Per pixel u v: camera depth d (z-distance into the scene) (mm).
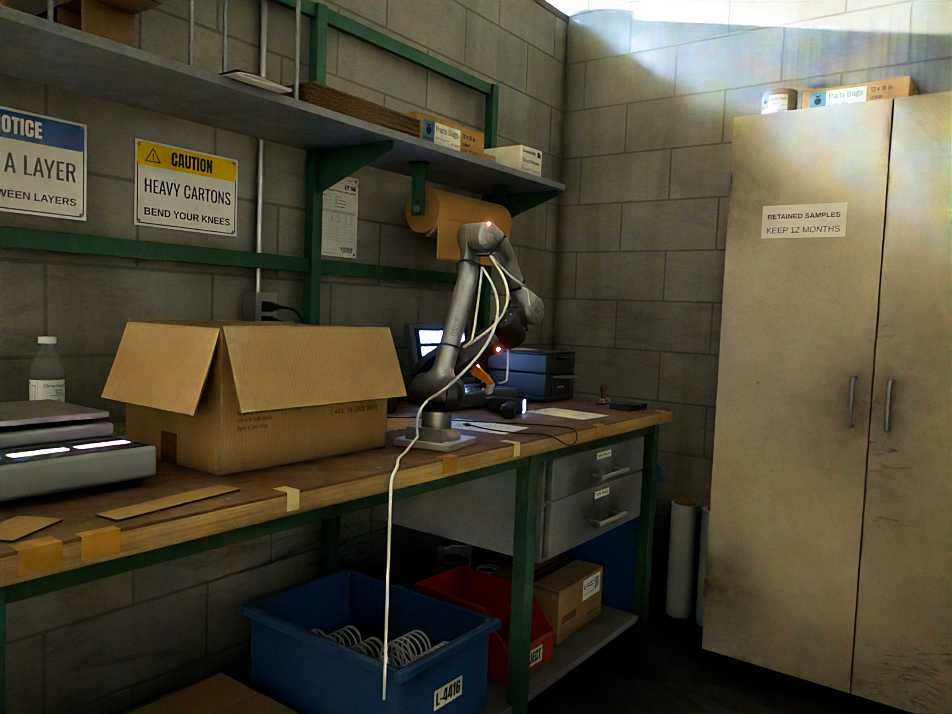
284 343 1309
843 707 2250
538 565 2373
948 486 2046
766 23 2746
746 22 2789
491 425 1902
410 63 2459
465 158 2134
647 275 3049
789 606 2303
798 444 2275
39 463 1021
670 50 2966
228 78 1501
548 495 1878
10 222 1534
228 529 1066
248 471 1280
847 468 2195
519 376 2454
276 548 2150
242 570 2059
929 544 2077
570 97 3238
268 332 1289
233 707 1667
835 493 2216
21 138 1538
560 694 2260
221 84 1489
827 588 2237
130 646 1810
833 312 2206
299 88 1682
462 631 1850
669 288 2995
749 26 2783
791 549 2295
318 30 2054
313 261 2096
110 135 1686
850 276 2177
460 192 2718
